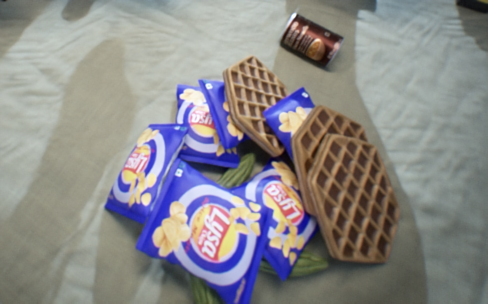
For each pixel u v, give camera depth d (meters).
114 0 0.839
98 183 0.550
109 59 0.717
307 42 0.676
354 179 0.489
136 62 0.712
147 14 0.806
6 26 0.780
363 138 0.556
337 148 0.501
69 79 0.683
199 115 0.580
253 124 0.529
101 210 0.523
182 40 0.753
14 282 0.463
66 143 0.594
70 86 0.672
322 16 0.803
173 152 0.493
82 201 0.532
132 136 0.603
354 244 0.457
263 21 0.792
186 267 0.409
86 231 0.504
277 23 0.788
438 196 0.538
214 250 0.409
